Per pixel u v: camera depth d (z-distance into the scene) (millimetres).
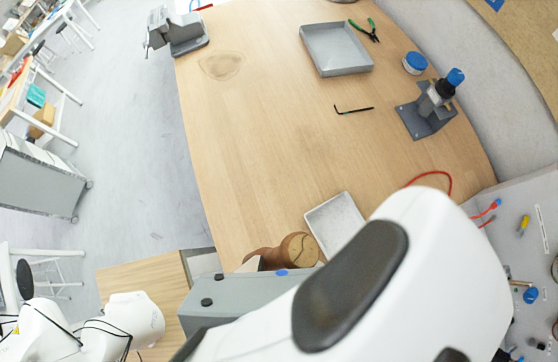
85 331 294
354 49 539
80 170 1491
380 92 503
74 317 1166
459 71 296
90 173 1476
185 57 563
